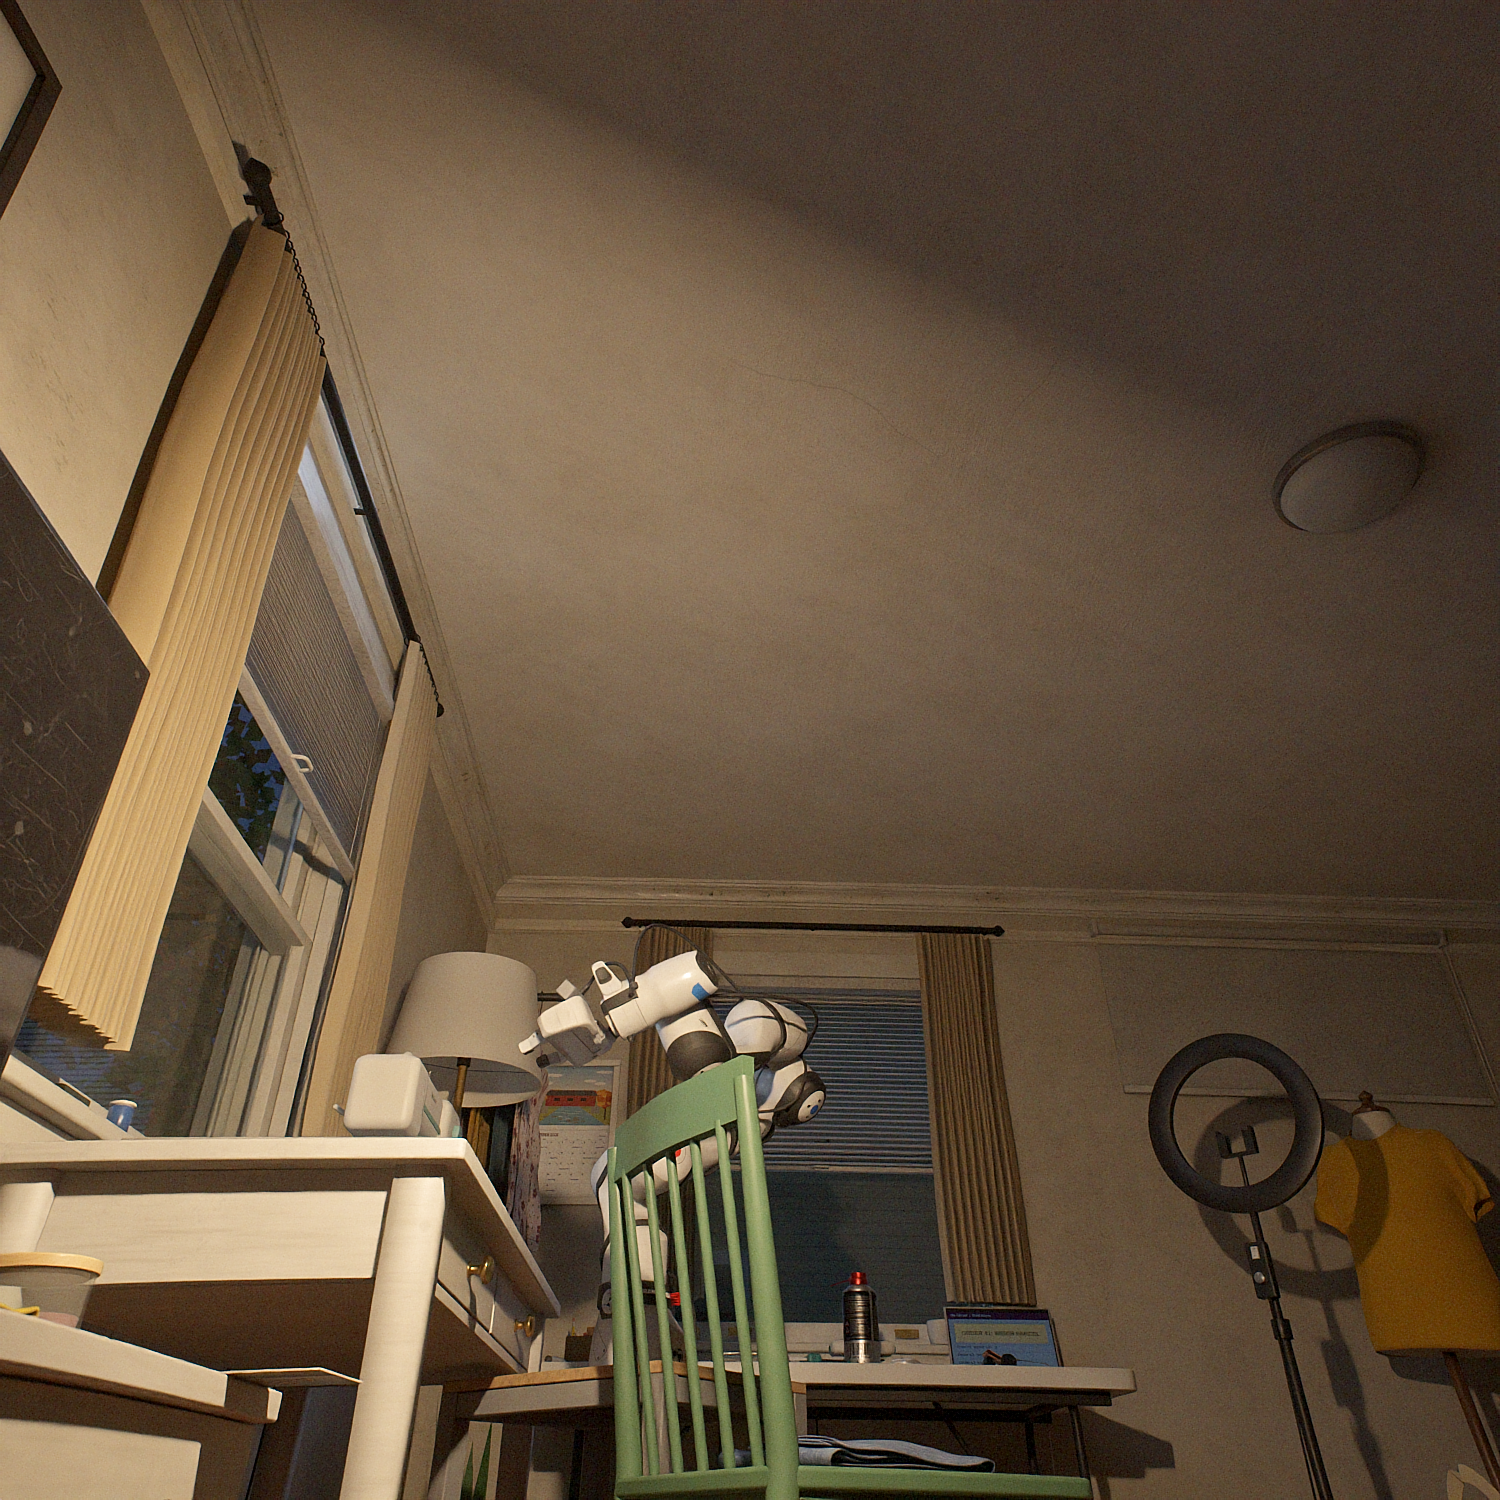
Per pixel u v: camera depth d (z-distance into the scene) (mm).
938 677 3308
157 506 1605
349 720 2502
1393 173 2111
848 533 2823
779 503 2739
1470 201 2161
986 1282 3661
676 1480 1375
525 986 2840
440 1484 1812
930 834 4079
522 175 2090
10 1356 618
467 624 3114
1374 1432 3600
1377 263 2249
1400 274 2270
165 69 1757
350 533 2550
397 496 2713
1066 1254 3802
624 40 1909
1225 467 2660
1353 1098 4100
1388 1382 3671
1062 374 2442
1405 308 2330
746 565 2916
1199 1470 3514
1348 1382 3662
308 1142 1265
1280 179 2109
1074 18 1889
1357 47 1945
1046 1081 4099
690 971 1868
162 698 1539
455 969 2773
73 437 1494
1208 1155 3995
